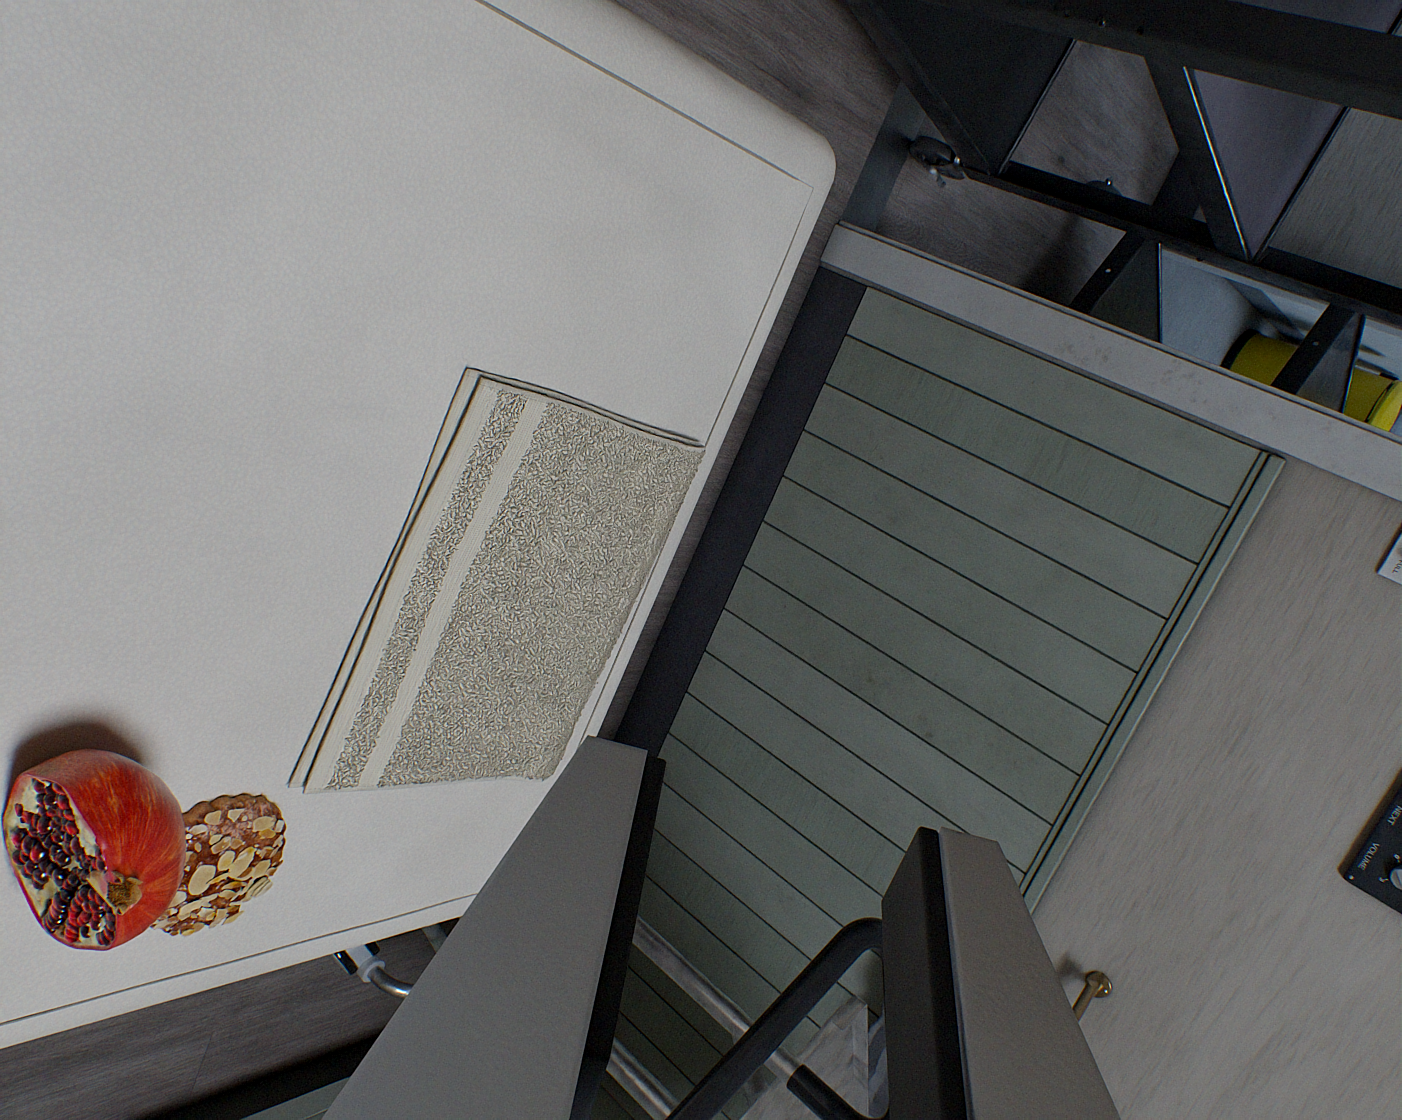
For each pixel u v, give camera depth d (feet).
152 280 1.765
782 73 5.992
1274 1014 5.443
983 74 6.176
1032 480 6.171
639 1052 7.616
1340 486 5.345
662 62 2.315
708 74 2.447
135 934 1.968
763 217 2.749
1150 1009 5.770
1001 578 6.257
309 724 2.441
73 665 1.978
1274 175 5.565
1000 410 6.287
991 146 6.567
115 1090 5.958
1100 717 5.928
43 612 1.894
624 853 0.316
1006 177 6.750
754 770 7.151
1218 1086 5.577
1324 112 5.653
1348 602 5.313
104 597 1.961
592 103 2.217
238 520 2.079
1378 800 5.221
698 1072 7.336
